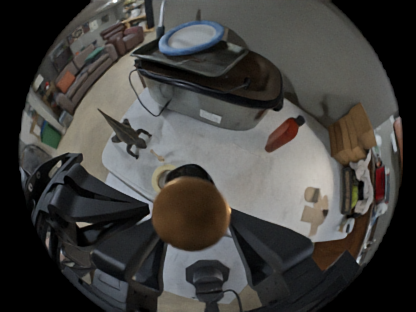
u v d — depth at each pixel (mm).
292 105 599
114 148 419
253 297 657
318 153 515
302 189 442
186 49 305
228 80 420
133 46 1808
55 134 834
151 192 388
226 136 482
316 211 406
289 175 457
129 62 1684
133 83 1469
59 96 660
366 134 240
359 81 189
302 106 653
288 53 392
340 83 321
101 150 1103
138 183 391
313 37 221
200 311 520
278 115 553
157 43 354
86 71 1072
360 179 333
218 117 387
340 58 200
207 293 225
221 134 483
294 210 409
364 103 249
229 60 353
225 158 454
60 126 905
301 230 378
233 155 460
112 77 1520
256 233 50
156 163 422
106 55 1272
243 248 63
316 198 408
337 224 381
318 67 352
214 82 296
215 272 332
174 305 537
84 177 55
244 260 56
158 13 313
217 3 250
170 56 332
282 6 155
